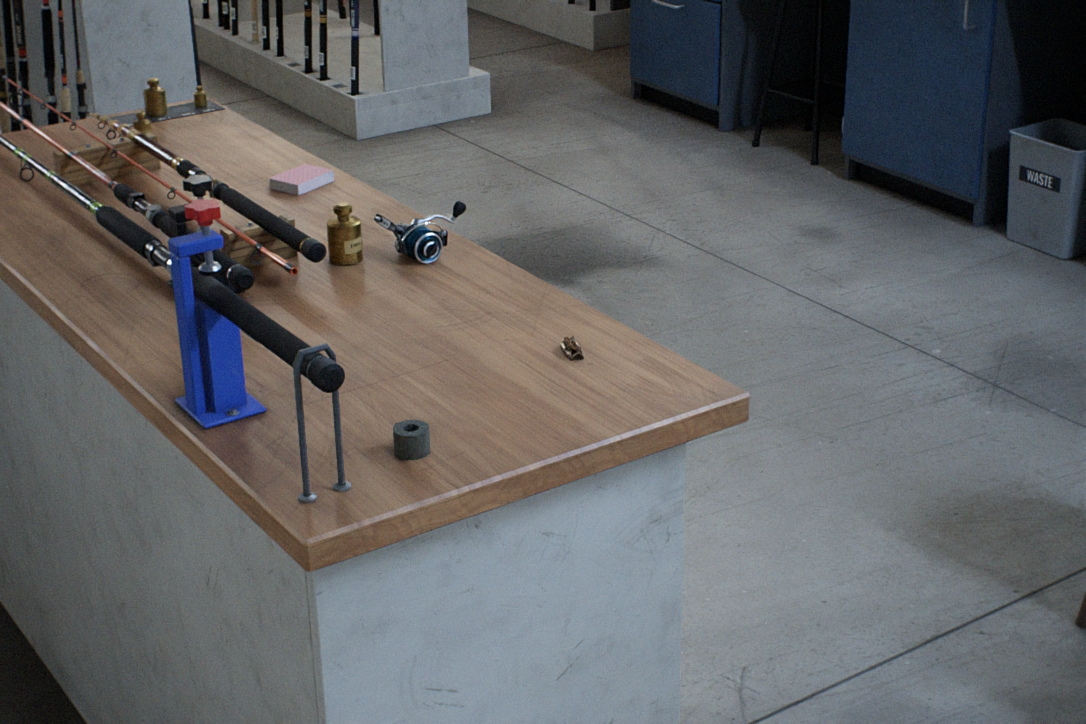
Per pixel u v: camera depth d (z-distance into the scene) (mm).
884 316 4497
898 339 4362
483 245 5015
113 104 4638
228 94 6525
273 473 1875
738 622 3196
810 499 3616
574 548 2006
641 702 2168
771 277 4757
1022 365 4209
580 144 5892
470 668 1976
